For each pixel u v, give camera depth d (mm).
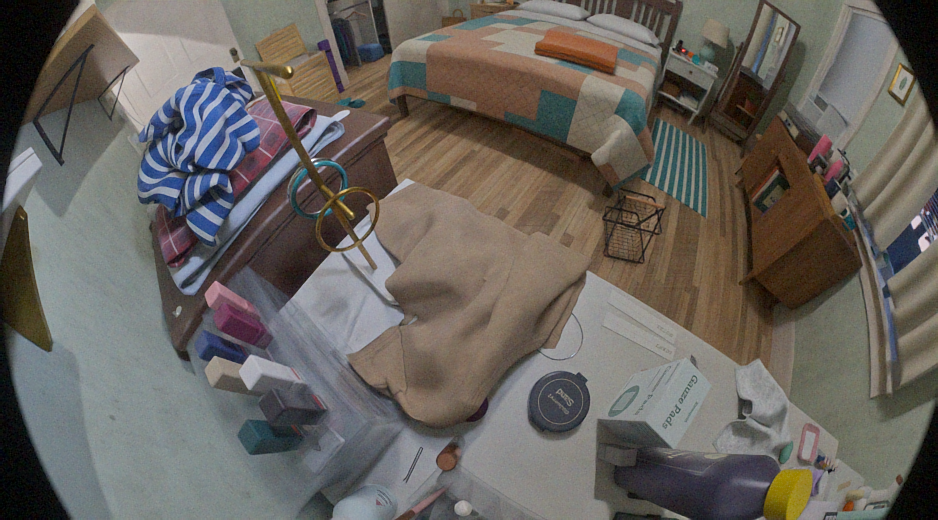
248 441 111
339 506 169
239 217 272
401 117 1853
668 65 1622
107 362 82
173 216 194
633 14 1647
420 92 1547
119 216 215
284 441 137
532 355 314
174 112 136
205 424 182
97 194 144
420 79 1459
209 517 83
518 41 1293
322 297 353
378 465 251
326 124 322
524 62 1101
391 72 1460
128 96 487
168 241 199
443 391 266
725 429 235
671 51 1525
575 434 266
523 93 1212
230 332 157
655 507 205
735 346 971
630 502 215
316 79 1703
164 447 98
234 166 224
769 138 1019
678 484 131
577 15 1684
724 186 1524
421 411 256
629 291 1147
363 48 2486
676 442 162
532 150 1610
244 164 262
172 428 127
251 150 237
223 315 151
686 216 1363
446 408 240
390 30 2298
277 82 1584
